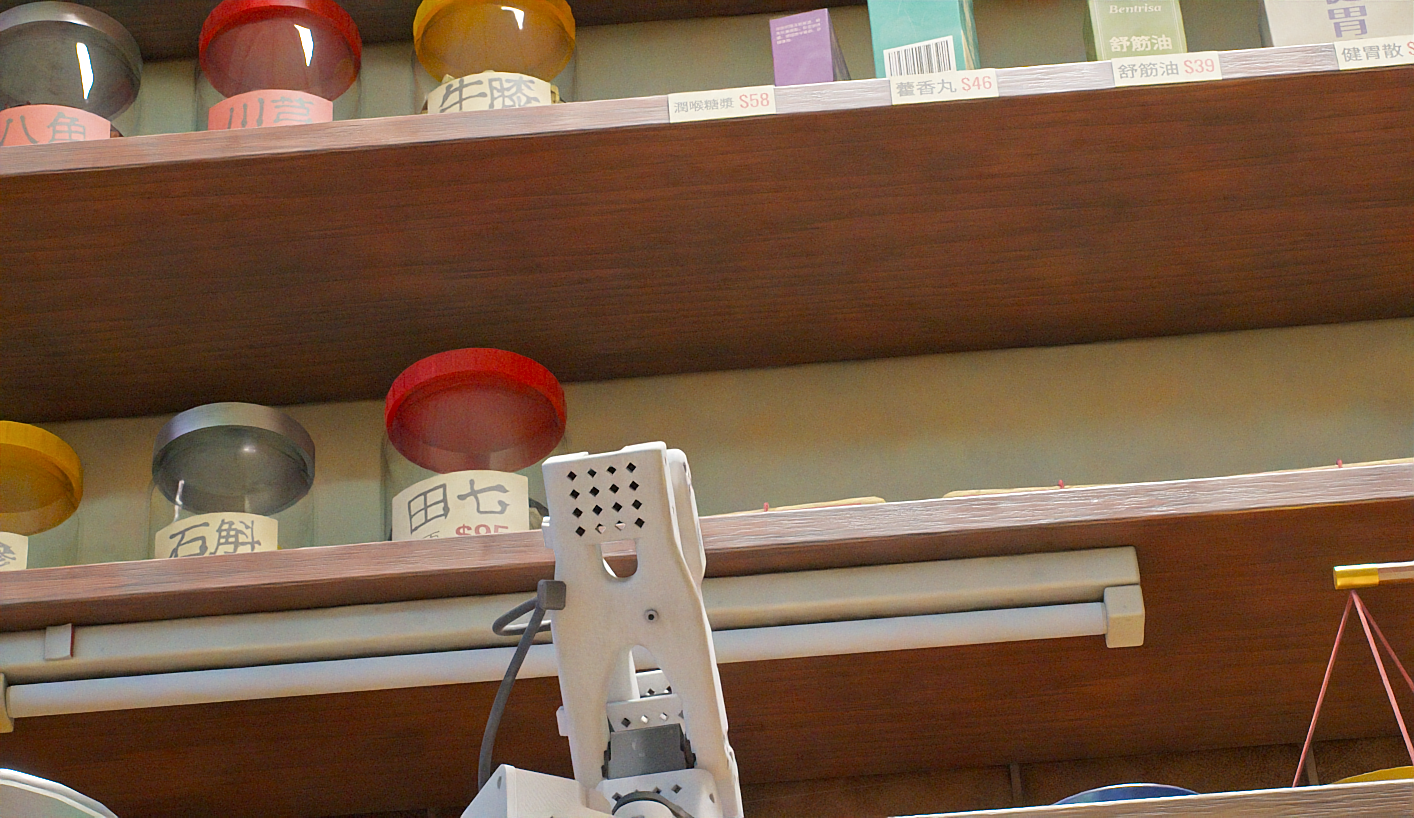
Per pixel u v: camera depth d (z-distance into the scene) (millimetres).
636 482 1536
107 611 1838
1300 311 2152
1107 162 2040
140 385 2150
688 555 1572
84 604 1833
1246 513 1823
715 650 1828
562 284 2098
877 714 1949
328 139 2004
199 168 2005
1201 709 1961
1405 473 1829
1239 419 2130
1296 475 1832
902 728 1961
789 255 2088
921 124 2007
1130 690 1943
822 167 2031
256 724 1925
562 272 2089
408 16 2324
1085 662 1920
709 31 2337
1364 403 2131
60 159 2006
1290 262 2116
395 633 1831
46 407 2161
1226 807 1334
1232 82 1994
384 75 2330
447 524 1923
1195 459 2114
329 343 2128
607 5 2325
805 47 2120
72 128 2111
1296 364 2151
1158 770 1991
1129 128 2018
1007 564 1835
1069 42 2314
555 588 1538
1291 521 1831
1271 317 2155
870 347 2157
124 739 1930
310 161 2005
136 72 2201
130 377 2143
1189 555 1849
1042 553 1838
